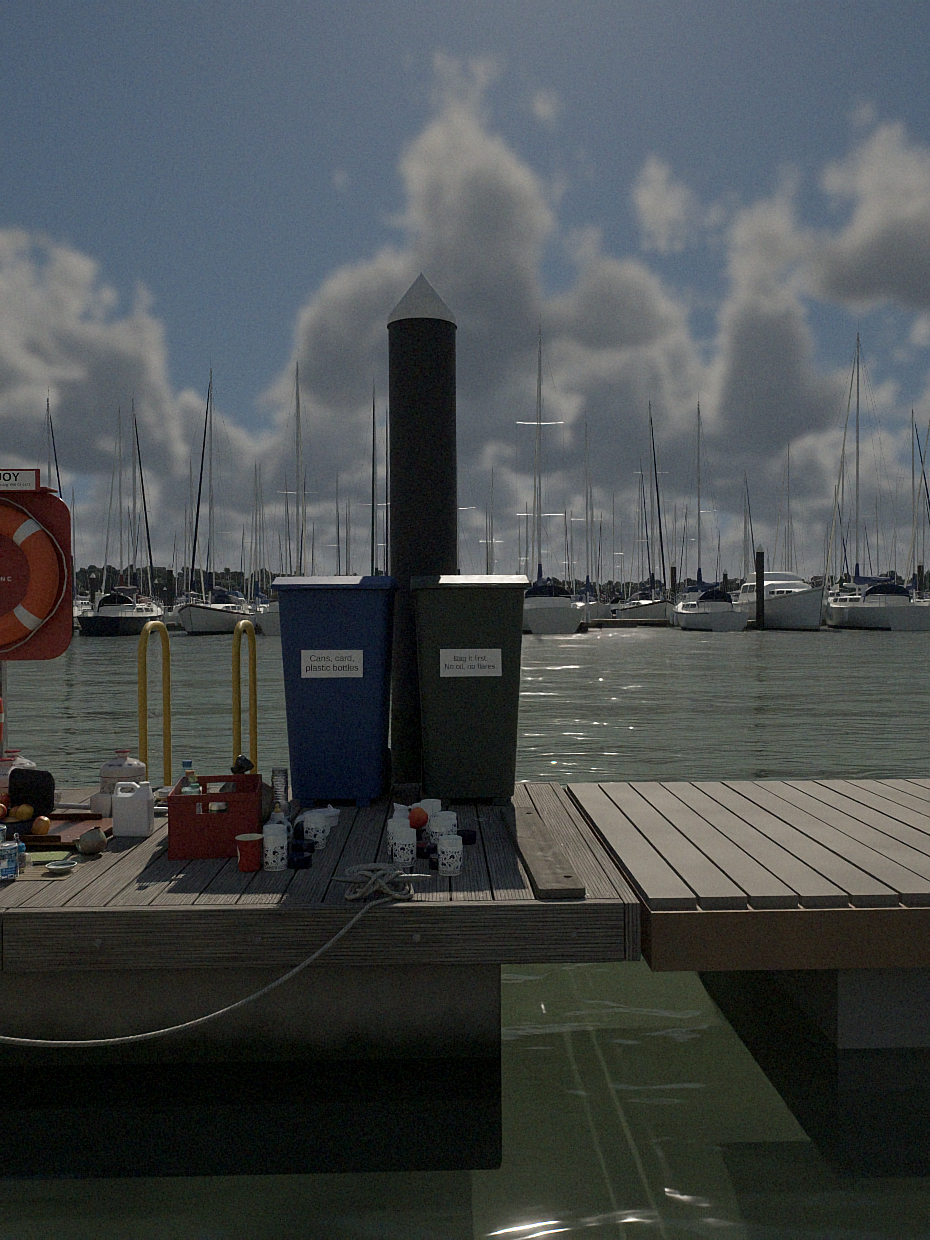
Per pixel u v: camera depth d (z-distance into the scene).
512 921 2.861
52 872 3.238
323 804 4.345
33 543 4.538
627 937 2.870
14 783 3.843
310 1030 2.988
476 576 4.281
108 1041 2.210
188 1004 2.977
